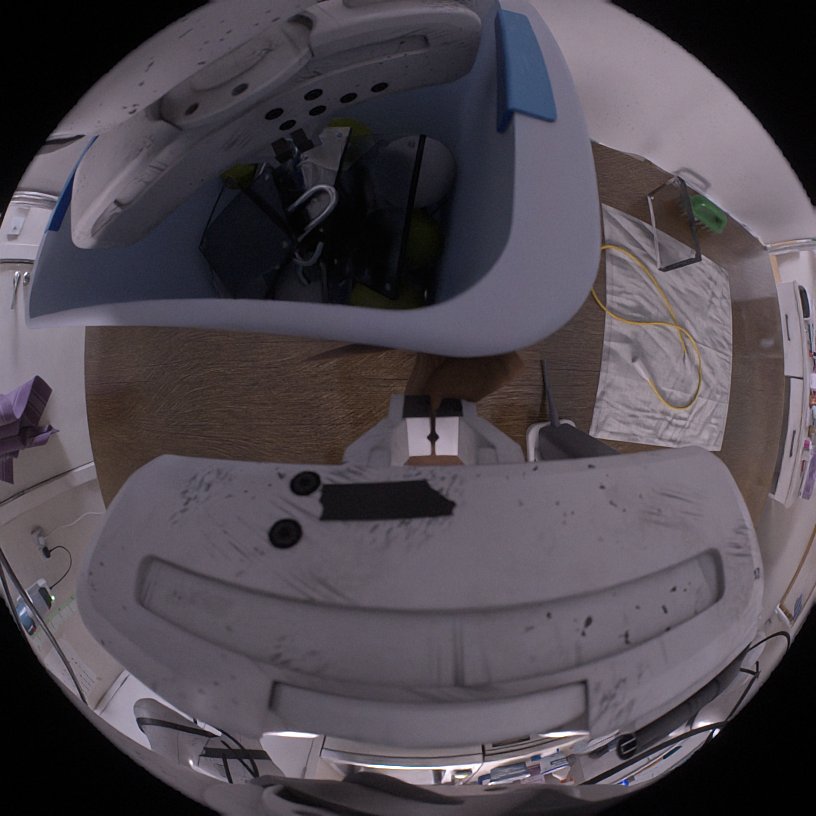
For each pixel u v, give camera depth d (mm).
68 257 97
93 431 438
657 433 398
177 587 50
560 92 51
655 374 387
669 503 58
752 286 343
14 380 325
